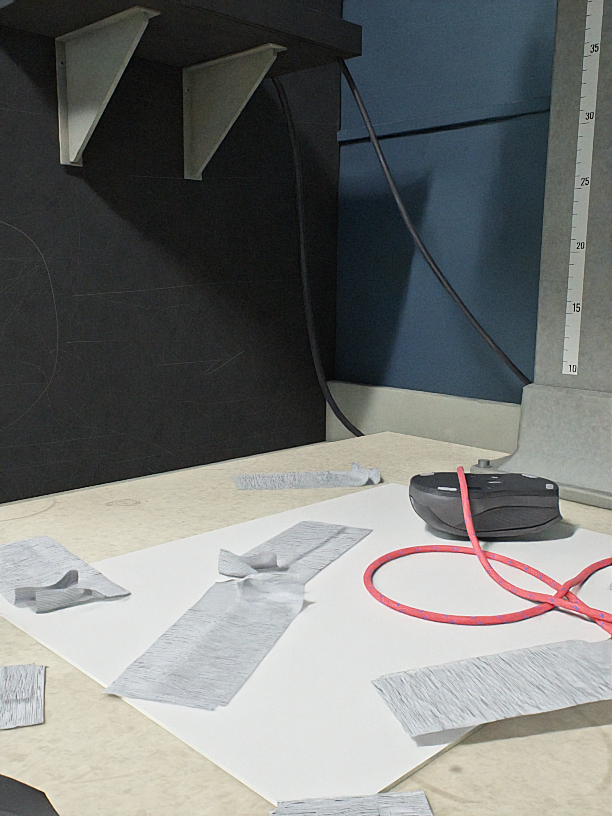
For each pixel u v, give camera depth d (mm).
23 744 312
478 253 883
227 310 913
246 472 742
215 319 903
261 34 713
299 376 1006
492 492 534
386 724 324
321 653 383
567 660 358
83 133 734
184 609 432
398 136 943
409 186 939
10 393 747
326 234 1009
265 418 975
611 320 646
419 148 924
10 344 741
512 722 330
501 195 855
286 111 881
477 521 535
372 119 968
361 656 381
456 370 919
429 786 289
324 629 409
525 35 818
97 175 781
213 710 332
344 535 556
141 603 439
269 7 693
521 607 440
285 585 439
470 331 900
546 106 802
